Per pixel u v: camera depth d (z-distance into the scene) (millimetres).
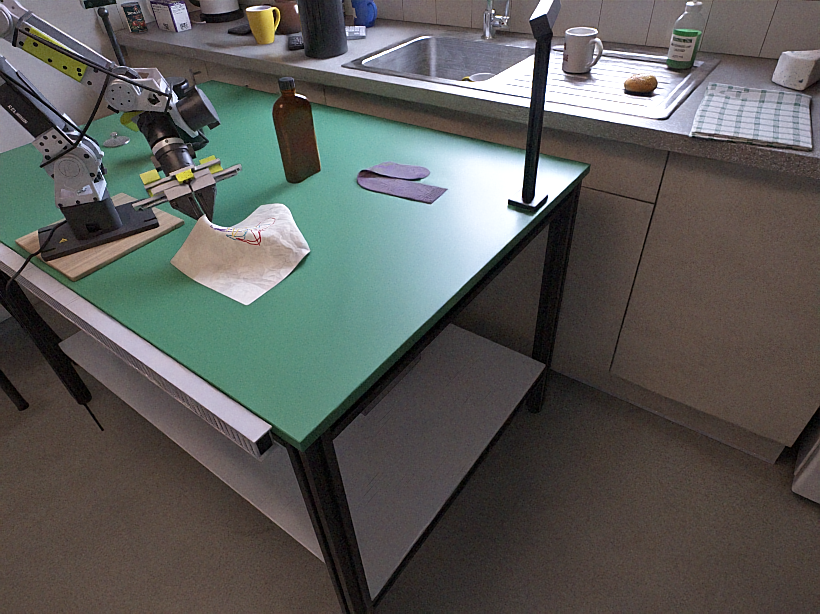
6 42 1908
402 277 894
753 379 1329
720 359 1354
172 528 1463
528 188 1035
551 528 1401
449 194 1108
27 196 1216
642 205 1254
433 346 1616
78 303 895
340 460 1323
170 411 1478
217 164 986
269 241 943
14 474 1629
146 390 1545
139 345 805
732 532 1365
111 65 889
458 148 1283
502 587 1295
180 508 1508
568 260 1342
